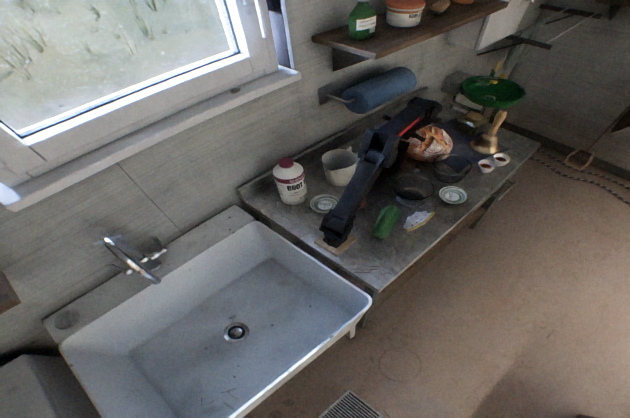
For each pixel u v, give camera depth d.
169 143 0.846
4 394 0.842
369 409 1.457
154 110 0.753
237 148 1.034
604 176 2.382
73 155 0.711
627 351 1.578
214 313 1.233
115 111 0.690
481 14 1.024
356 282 1.621
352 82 1.187
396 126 0.896
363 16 0.806
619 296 1.771
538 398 1.457
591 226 2.100
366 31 0.849
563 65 2.086
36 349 1.004
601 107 2.124
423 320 1.739
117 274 1.037
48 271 0.841
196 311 1.239
